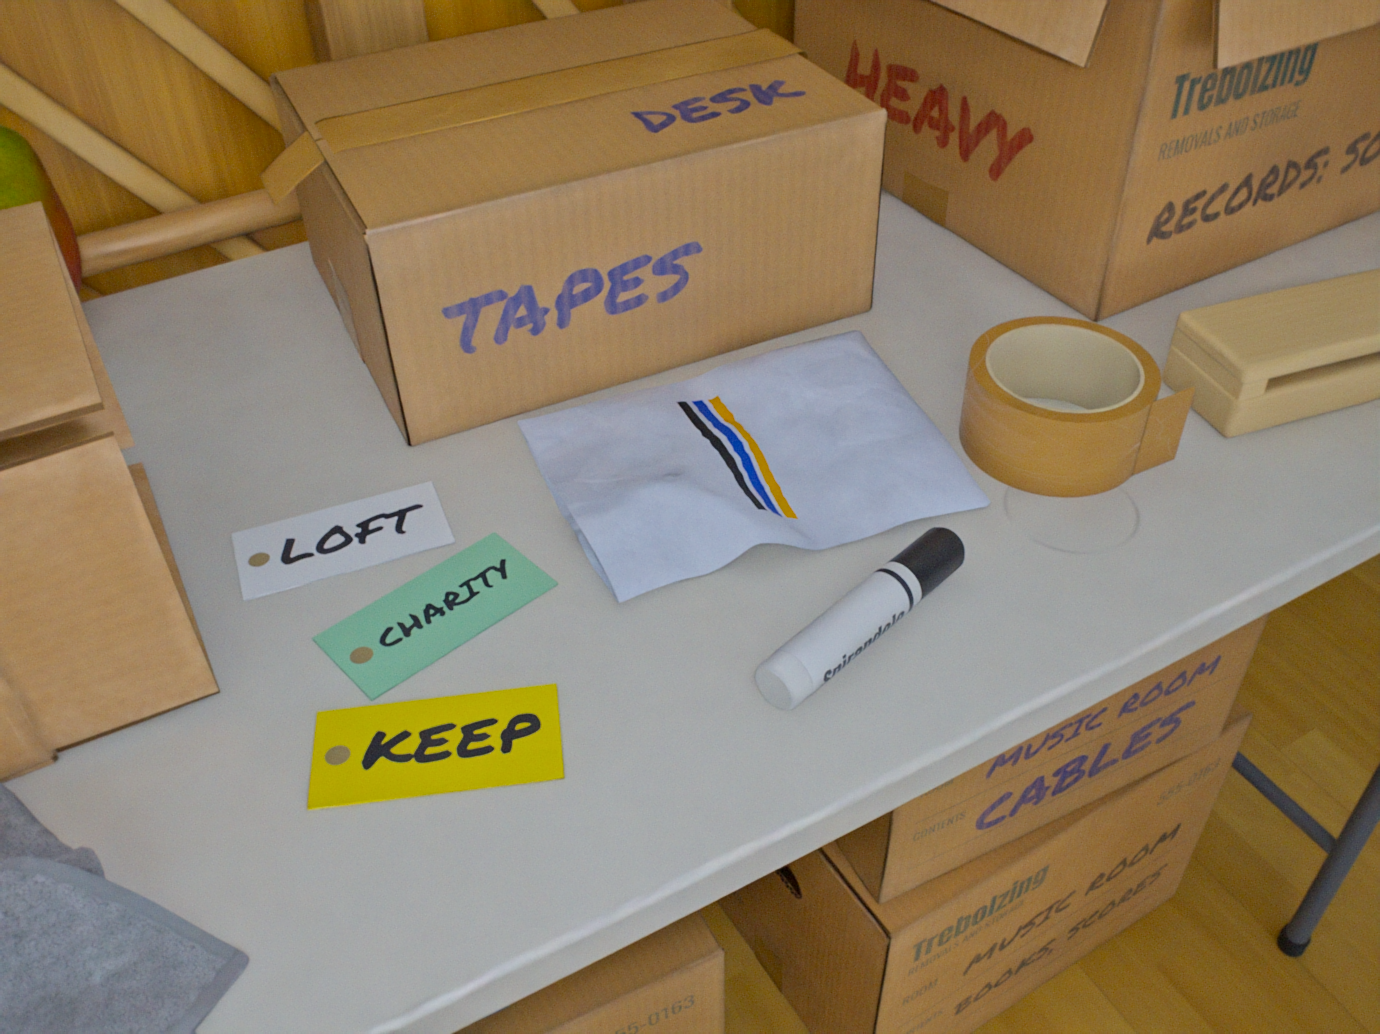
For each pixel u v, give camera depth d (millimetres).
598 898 463
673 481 617
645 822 489
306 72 746
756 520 596
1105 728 939
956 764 523
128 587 479
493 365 666
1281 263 807
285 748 520
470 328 646
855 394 676
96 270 847
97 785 507
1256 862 1301
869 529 613
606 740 520
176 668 512
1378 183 836
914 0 790
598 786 502
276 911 461
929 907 944
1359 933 1233
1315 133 762
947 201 834
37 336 473
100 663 493
